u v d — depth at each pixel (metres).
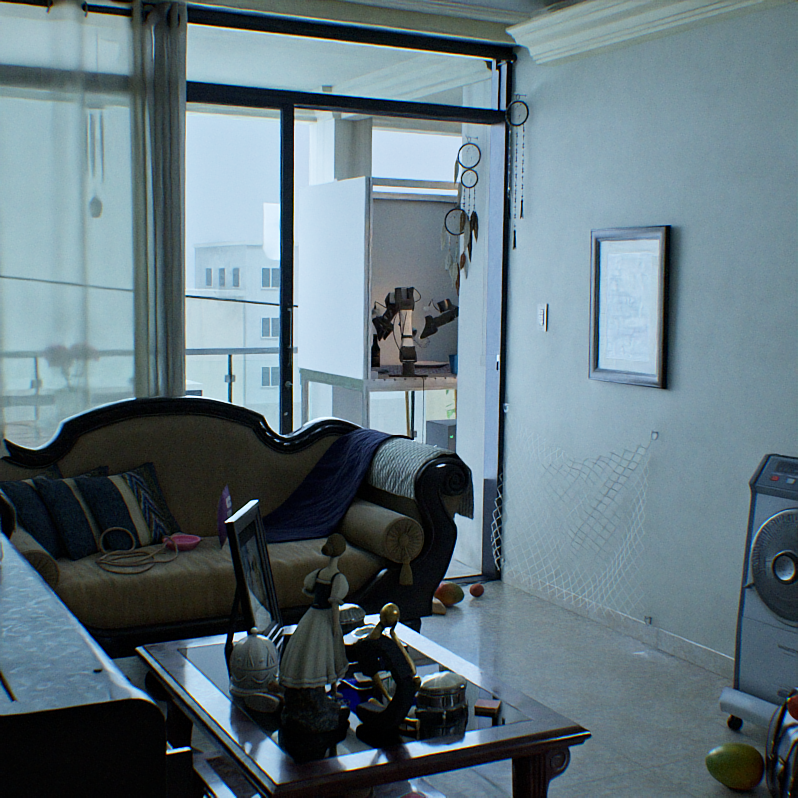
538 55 4.775
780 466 3.536
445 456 4.044
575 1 4.617
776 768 2.970
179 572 3.720
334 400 6.807
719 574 4.089
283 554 3.944
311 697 2.356
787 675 3.454
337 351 6.117
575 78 4.728
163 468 4.224
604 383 4.627
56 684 1.636
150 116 4.291
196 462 4.280
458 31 4.802
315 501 4.417
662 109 4.271
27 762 1.518
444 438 6.622
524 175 5.075
